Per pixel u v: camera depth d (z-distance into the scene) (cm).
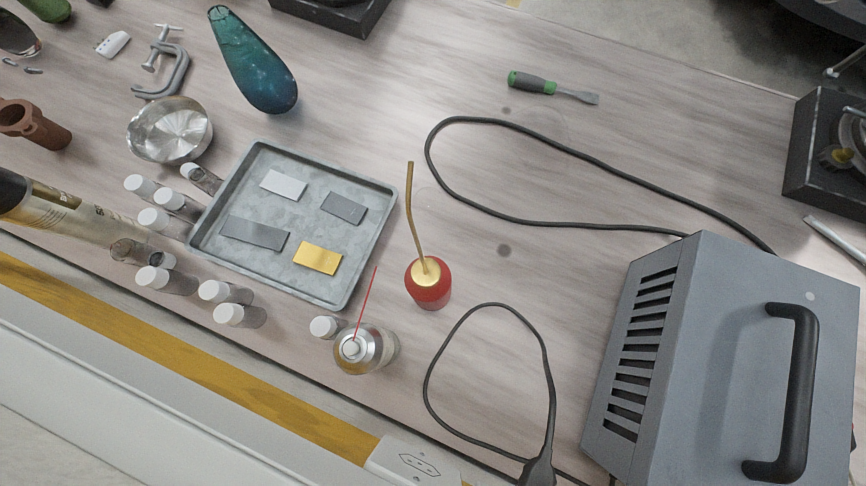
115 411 21.4
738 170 66.4
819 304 39.7
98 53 72.4
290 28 76.5
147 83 71.7
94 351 24.7
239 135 68.0
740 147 68.0
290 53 74.4
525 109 70.4
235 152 66.9
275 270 59.5
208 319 57.2
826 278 40.6
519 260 60.6
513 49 75.2
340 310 57.8
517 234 62.1
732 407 36.3
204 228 60.2
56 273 53.4
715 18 194.0
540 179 65.5
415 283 43.9
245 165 64.0
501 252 61.1
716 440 35.4
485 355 55.7
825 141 62.7
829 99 65.5
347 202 62.7
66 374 22.0
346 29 74.4
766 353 38.0
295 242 61.1
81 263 59.9
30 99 70.2
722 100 71.4
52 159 66.1
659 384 38.5
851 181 60.2
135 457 20.7
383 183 61.7
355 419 48.2
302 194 63.9
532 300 58.5
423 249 61.1
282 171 65.3
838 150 59.8
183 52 72.0
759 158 67.2
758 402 36.5
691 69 73.8
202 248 60.5
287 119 69.3
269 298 58.3
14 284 41.7
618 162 66.8
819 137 62.9
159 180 64.9
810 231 62.7
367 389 54.1
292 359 55.4
